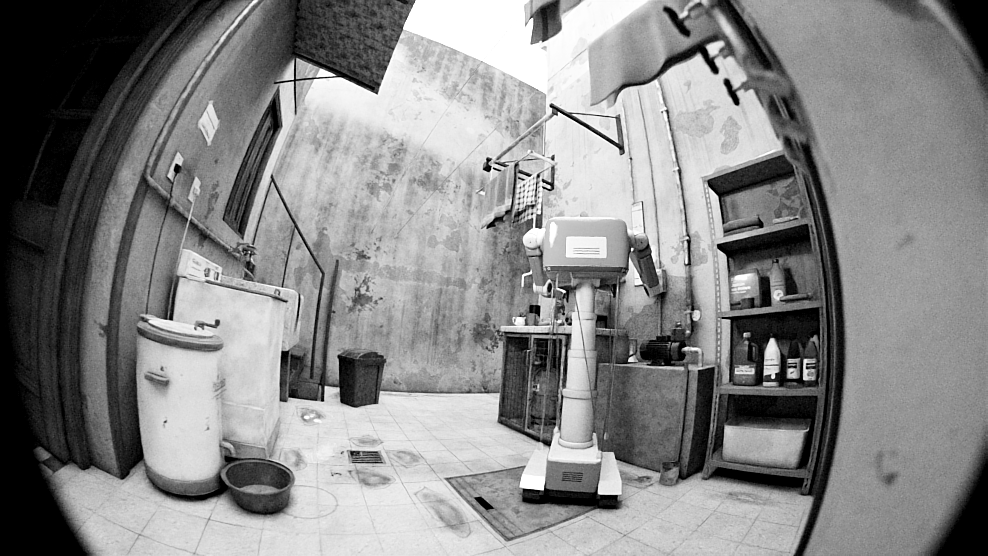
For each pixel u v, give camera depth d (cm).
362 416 207.7
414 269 359.3
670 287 198.6
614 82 78.2
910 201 8.9
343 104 331.3
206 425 60.5
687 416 133.7
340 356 236.7
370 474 117.6
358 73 184.8
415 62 397.9
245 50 92.7
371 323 320.9
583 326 142.3
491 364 394.6
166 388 49.8
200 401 60.3
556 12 68.4
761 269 144.4
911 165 8.5
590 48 90.6
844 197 14.1
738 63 29.6
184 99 61.0
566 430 131.3
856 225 13.2
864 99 11.4
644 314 213.0
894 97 8.7
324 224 306.4
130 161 46.5
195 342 62.1
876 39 8.4
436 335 361.1
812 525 18.6
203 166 97.1
